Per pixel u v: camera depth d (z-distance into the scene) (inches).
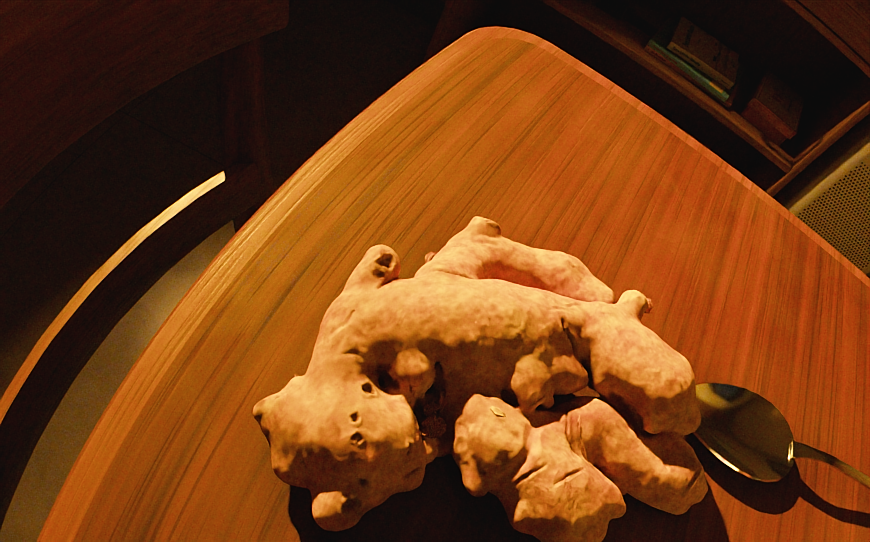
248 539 4.66
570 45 44.90
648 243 9.80
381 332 5.24
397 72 38.60
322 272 5.93
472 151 7.95
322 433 4.72
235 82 7.76
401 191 6.95
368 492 5.10
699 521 8.56
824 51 43.07
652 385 7.07
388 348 5.31
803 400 11.08
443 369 5.74
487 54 8.76
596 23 34.45
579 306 6.93
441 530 6.13
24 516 15.30
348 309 5.09
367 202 6.56
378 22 38.37
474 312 5.76
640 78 47.74
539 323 6.29
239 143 9.13
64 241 18.51
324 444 4.73
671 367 7.24
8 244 15.31
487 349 5.89
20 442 5.69
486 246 6.70
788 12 40.30
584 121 9.82
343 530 5.39
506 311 5.98
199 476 4.45
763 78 42.63
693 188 11.19
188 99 25.39
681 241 10.38
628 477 7.28
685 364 7.49
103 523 3.59
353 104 35.14
